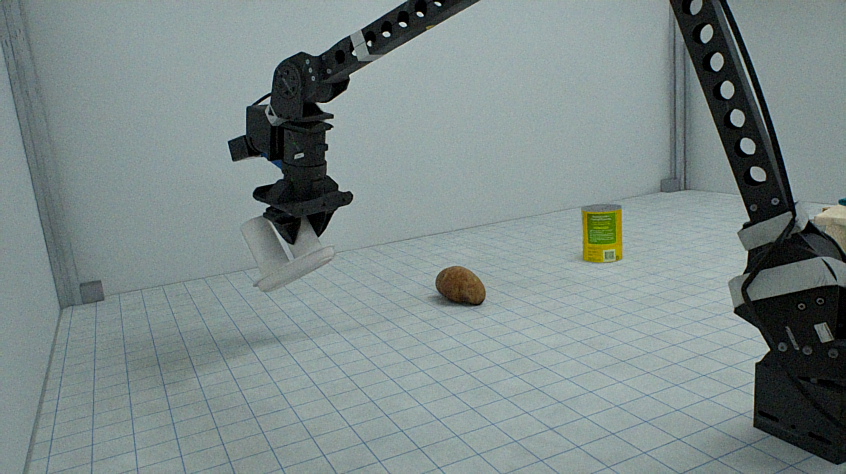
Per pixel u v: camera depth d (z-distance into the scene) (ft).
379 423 2.345
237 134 4.673
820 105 5.147
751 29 5.564
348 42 2.665
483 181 5.600
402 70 5.123
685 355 2.670
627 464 1.953
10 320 2.530
